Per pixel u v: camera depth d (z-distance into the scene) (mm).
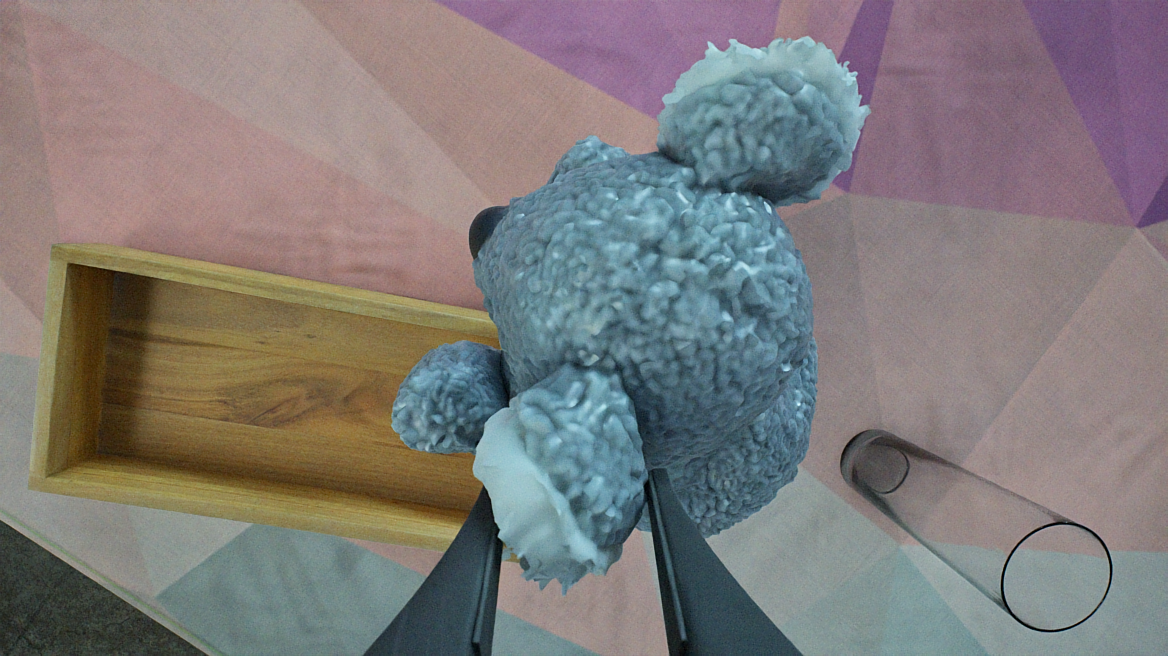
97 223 395
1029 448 455
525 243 156
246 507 371
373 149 400
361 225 406
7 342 400
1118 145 432
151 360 397
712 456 232
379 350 405
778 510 448
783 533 451
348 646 440
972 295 438
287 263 406
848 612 461
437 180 405
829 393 440
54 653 1348
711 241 136
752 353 142
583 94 405
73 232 395
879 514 454
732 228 140
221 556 426
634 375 142
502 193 409
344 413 409
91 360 382
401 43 394
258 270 405
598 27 400
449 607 111
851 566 457
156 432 403
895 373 441
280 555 429
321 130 397
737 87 141
